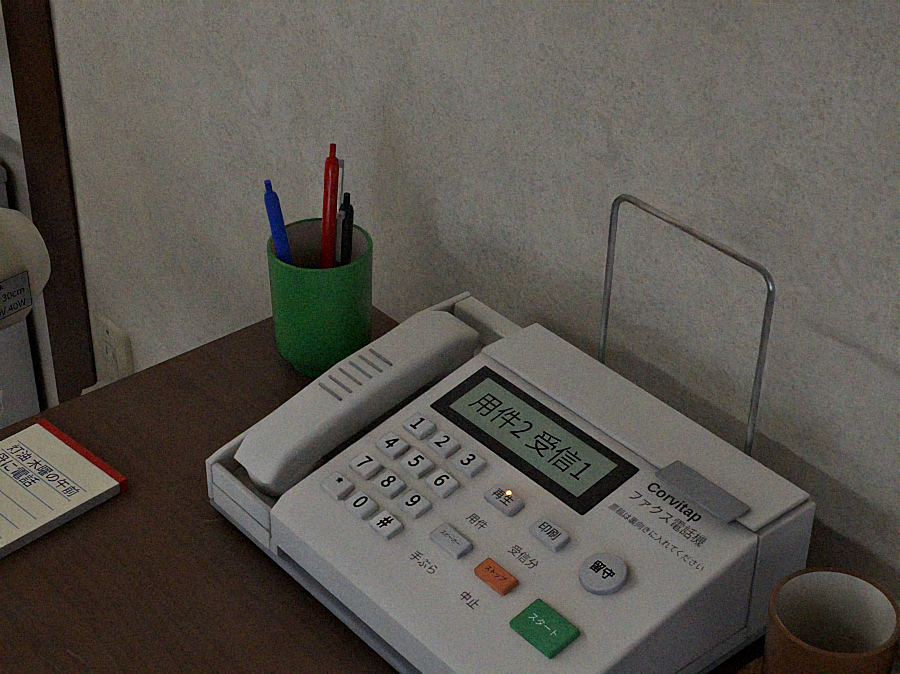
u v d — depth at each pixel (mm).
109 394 1154
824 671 843
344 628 965
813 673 847
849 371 957
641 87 1008
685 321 1052
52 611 974
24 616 970
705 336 1042
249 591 990
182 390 1159
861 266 922
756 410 947
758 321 1001
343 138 1285
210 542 1026
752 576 914
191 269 1569
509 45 1091
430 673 898
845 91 887
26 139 1752
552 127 1086
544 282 1151
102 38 1544
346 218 1089
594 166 1067
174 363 1186
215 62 1397
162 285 1631
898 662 1010
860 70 875
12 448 1089
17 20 1664
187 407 1142
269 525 993
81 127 1648
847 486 991
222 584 995
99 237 1707
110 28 1524
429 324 1060
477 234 1193
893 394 937
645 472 950
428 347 1042
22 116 1739
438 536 934
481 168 1161
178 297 1612
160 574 1002
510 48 1091
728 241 996
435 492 964
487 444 985
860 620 896
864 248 916
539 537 923
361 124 1259
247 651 948
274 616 972
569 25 1039
